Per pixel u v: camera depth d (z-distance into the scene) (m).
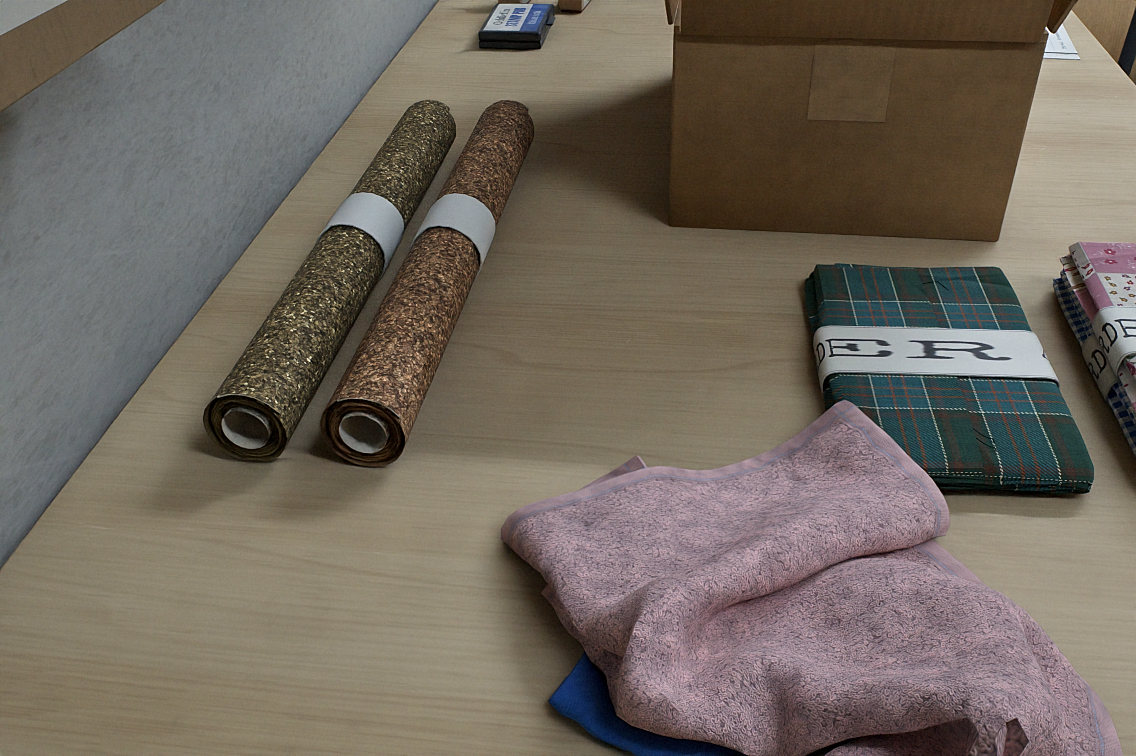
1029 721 0.325
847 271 0.641
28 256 0.525
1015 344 0.571
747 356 0.602
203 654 0.438
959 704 0.323
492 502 0.509
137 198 0.624
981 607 0.382
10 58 0.392
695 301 0.652
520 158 0.774
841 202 0.701
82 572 0.479
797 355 0.602
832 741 0.353
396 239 0.681
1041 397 0.535
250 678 0.428
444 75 0.994
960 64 0.633
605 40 1.063
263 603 0.461
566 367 0.599
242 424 0.541
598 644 0.407
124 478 0.532
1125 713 0.401
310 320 0.568
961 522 0.488
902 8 0.610
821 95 0.658
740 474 0.513
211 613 0.457
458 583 0.467
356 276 0.618
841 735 0.351
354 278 0.616
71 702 0.420
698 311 0.643
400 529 0.496
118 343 0.612
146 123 0.629
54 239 0.546
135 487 0.526
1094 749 0.377
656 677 0.378
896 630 0.389
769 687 0.374
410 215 0.717
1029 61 0.626
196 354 0.622
